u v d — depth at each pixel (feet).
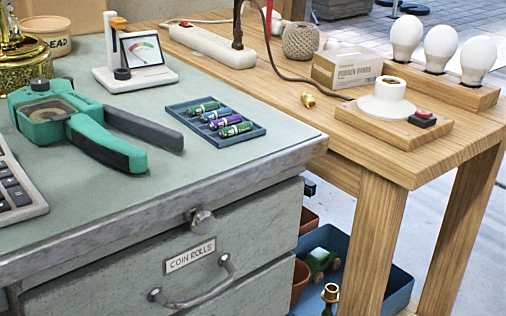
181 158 2.194
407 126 2.575
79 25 3.472
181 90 2.813
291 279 2.886
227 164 2.174
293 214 2.634
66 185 1.972
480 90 2.961
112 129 2.382
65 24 3.207
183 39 3.626
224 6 4.779
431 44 3.033
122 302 2.094
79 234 1.760
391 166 2.433
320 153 2.486
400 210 2.624
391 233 2.667
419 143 2.530
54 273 1.815
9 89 2.570
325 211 6.300
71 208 1.851
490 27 14.114
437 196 6.732
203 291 2.411
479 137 2.684
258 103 2.725
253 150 2.290
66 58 3.126
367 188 2.639
